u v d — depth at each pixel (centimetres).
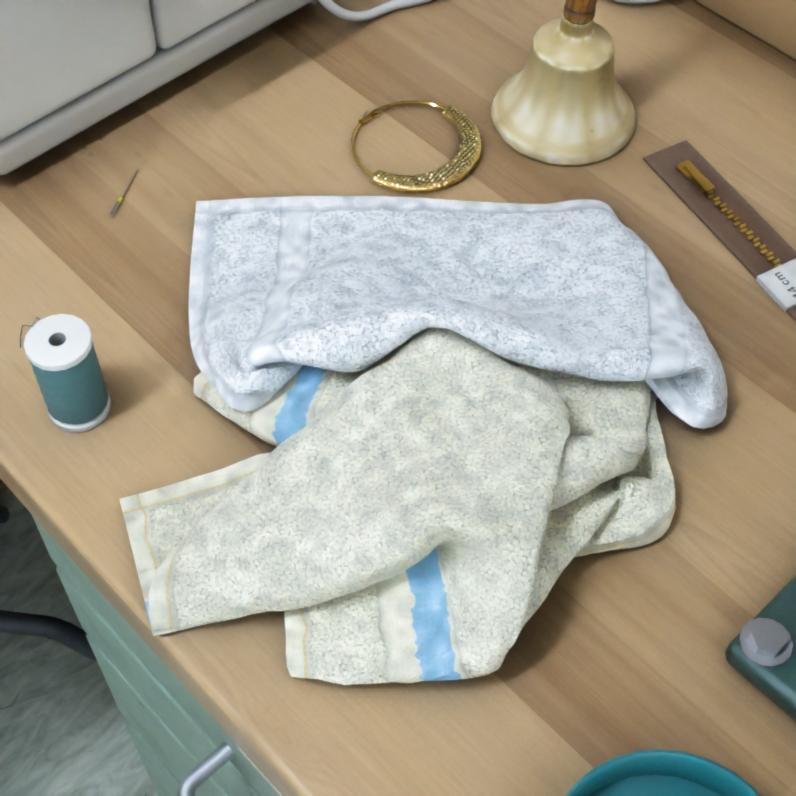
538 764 50.3
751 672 51.6
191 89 73.6
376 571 51.1
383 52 75.7
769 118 72.6
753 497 57.7
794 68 75.2
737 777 47.7
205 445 59.1
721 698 52.0
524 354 56.7
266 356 56.3
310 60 75.2
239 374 56.7
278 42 76.2
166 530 55.9
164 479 58.0
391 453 53.0
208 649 53.1
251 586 52.3
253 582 52.3
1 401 60.5
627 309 60.6
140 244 66.5
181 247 66.4
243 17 73.4
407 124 72.0
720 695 52.0
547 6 78.4
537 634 53.6
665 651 53.2
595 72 67.4
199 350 60.2
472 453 52.6
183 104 72.9
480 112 72.6
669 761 48.5
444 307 56.3
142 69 70.4
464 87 73.9
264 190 68.8
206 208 67.5
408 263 64.0
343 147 70.8
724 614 54.2
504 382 55.6
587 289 62.3
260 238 66.2
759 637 51.4
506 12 78.0
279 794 55.9
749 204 68.4
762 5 74.9
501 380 55.7
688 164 69.5
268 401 58.3
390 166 70.0
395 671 51.2
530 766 50.2
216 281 64.4
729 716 51.5
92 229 67.1
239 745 53.5
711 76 74.7
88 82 67.9
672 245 66.7
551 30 68.0
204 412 60.2
